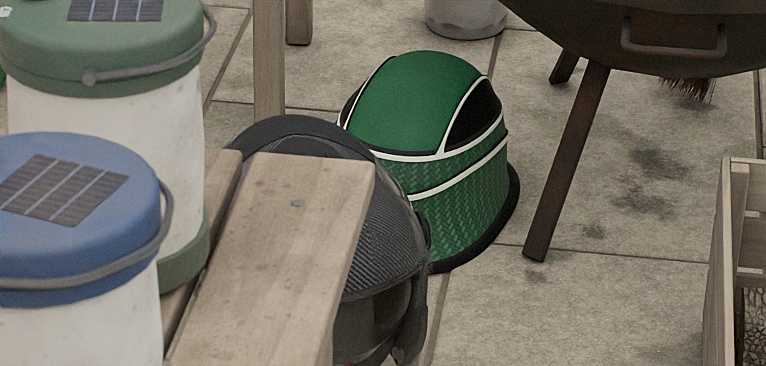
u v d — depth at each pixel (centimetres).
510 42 280.9
